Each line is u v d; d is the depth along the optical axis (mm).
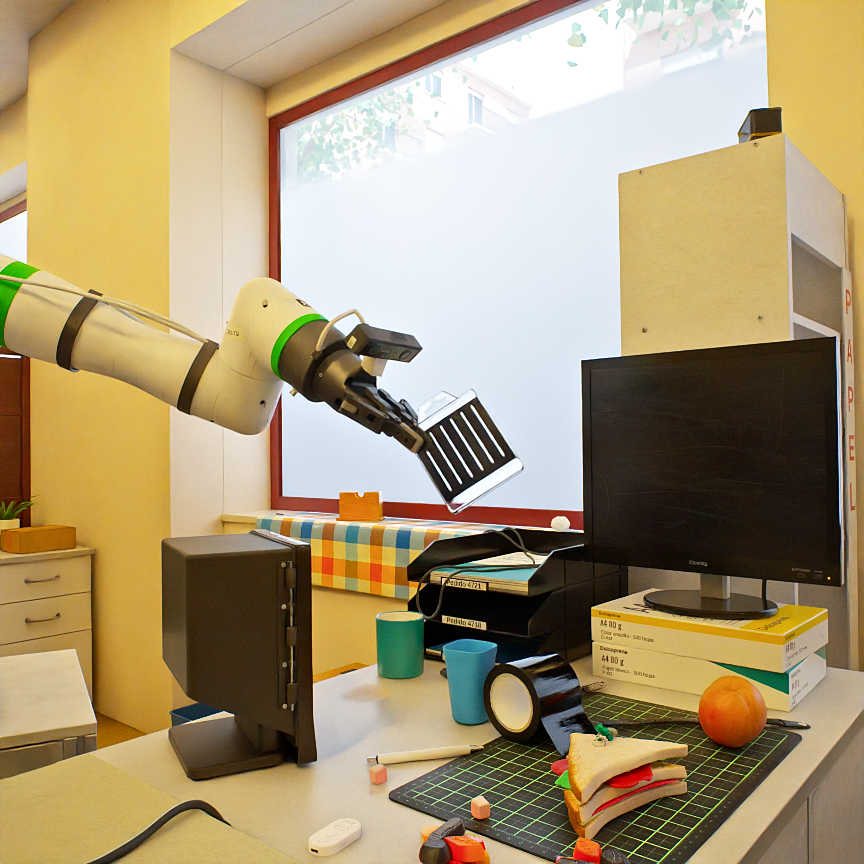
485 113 2743
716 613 1151
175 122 3135
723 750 925
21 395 3903
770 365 1142
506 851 706
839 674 1230
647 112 2352
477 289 2761
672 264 1482
